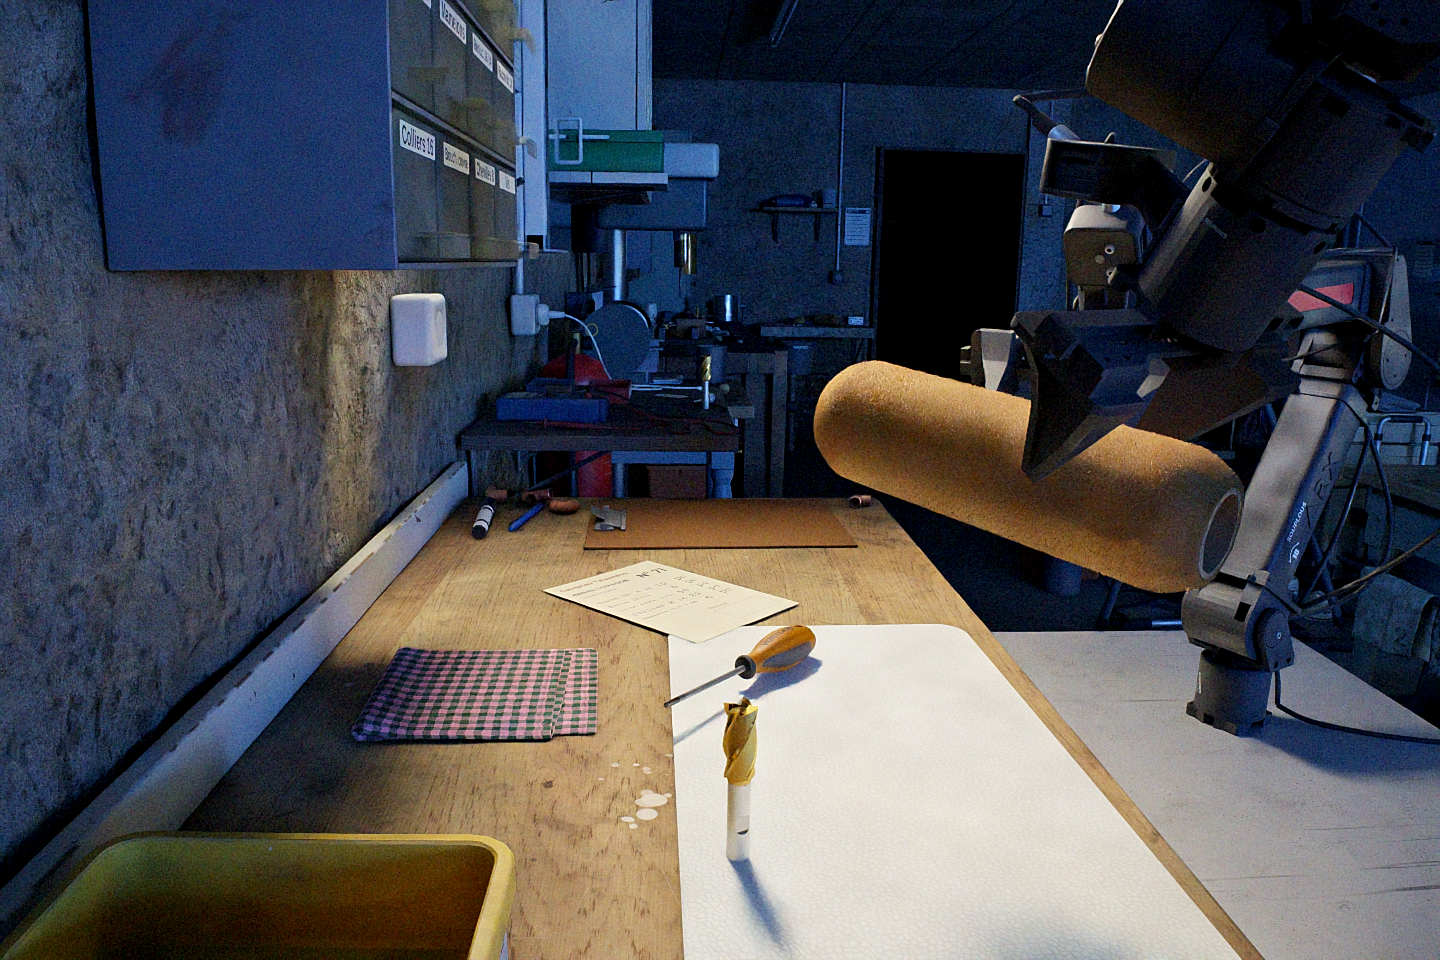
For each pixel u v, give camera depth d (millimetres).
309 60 494
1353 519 3615
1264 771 782
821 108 6090
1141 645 1050
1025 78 5742
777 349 3455
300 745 663
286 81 495
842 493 5166
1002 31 4605
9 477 449
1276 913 603
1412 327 5770
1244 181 363
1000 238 6718
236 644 690
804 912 496
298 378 808
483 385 1601
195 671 640
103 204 504
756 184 6174
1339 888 627
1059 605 3494
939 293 11352
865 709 729
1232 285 380
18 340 451
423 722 692
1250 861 659
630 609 933
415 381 1165
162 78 492
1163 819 713
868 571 1069
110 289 523
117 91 492
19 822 455
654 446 1414
